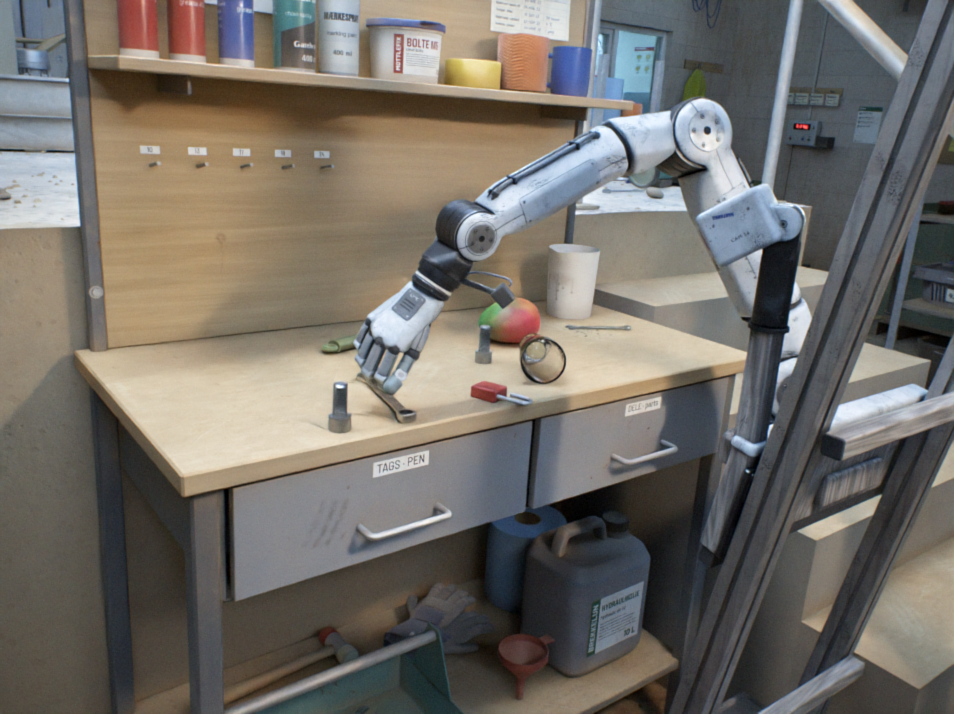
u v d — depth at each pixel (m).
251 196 1.449
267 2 1.377
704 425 1.581
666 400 1.488
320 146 1.503
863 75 7.059
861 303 0.922
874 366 2.208
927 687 1.530
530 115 1.778
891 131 0.870
